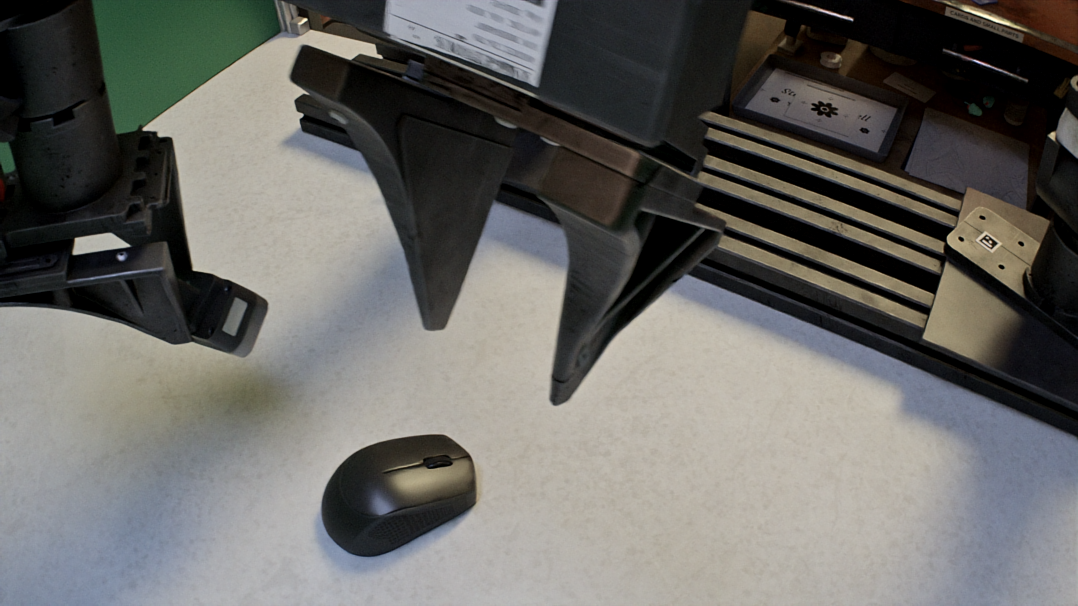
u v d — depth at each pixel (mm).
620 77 115
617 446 525
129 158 379
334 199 722
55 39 288
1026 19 1174
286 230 697
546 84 123
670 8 106
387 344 598
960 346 501
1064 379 472
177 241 448
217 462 531
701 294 613
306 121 789
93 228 347
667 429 531
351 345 600
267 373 585
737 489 495
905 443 506
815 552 459
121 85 798
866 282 557
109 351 610
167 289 372
